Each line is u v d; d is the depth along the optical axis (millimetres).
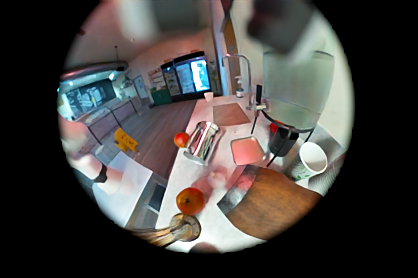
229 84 1840
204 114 517
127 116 3495
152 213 286
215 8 908
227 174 175
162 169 918
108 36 761
